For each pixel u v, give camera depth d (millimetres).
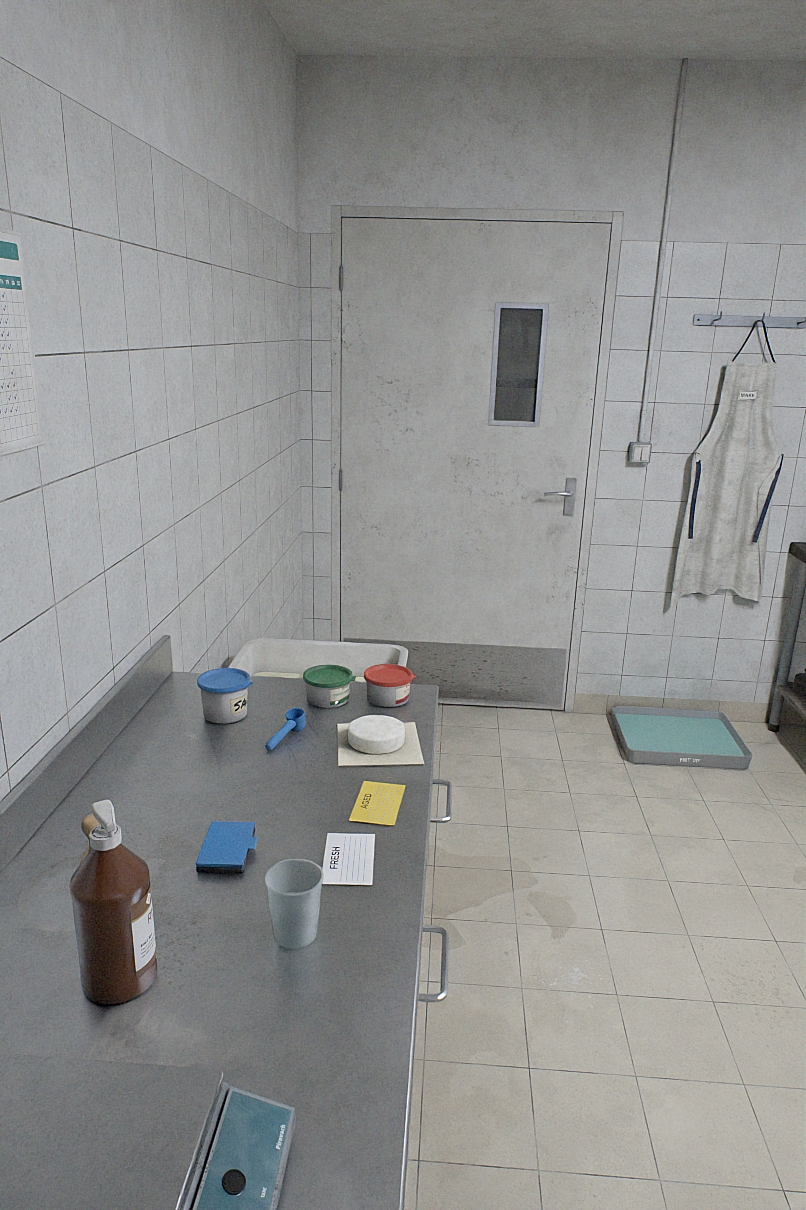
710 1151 1760
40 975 1021
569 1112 1839
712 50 2846
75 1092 792
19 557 1256
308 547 3608
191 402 2029
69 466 1405
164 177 1779
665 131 3019
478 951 2308
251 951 1070
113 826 909
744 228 3103
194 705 1752
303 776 1489
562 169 3080
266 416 2829
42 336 1294
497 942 2344
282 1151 780
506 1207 1636
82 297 1423
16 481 1237
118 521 1621
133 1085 801
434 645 3716
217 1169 743
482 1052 1985
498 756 3369
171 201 1828
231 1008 980
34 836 1294
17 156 1198
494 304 3246
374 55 3002
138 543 1729
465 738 3510
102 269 1497
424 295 3253
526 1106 1850
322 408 3415
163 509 1869
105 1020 958
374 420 3419
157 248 1758
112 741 1593
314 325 3313
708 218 3100
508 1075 1926
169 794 1420
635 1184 1687
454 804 3019
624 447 3386
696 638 3625
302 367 3368
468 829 2871
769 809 3047
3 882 1187
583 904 2511
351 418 3422
